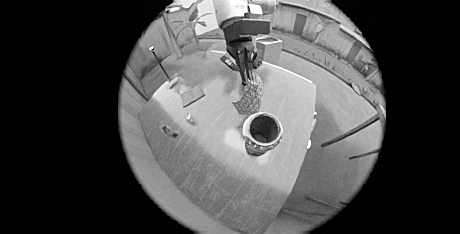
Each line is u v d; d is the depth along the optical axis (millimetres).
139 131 458
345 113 1736
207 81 767
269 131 397
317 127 1526
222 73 828
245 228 236
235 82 761
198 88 708
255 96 302
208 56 1044
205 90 708
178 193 312
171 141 468
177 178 351
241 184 386
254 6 146
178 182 339
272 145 275
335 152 1240
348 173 964
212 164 432
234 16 145
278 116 606
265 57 1607
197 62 969
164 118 551
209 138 509
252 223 257
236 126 559
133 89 926
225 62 220
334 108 1797
